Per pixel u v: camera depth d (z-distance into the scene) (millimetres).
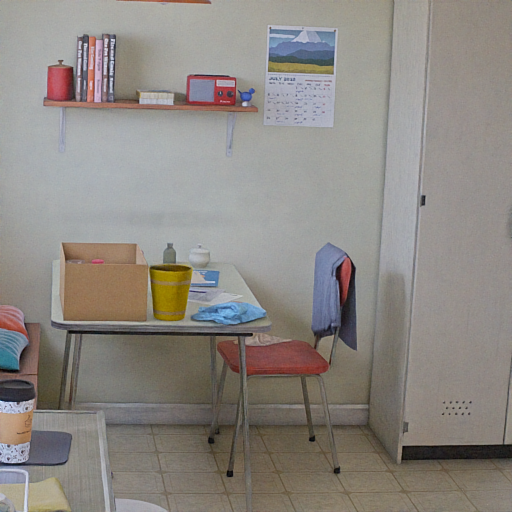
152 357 5656
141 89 5463
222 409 5703
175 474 5083
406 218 5227
